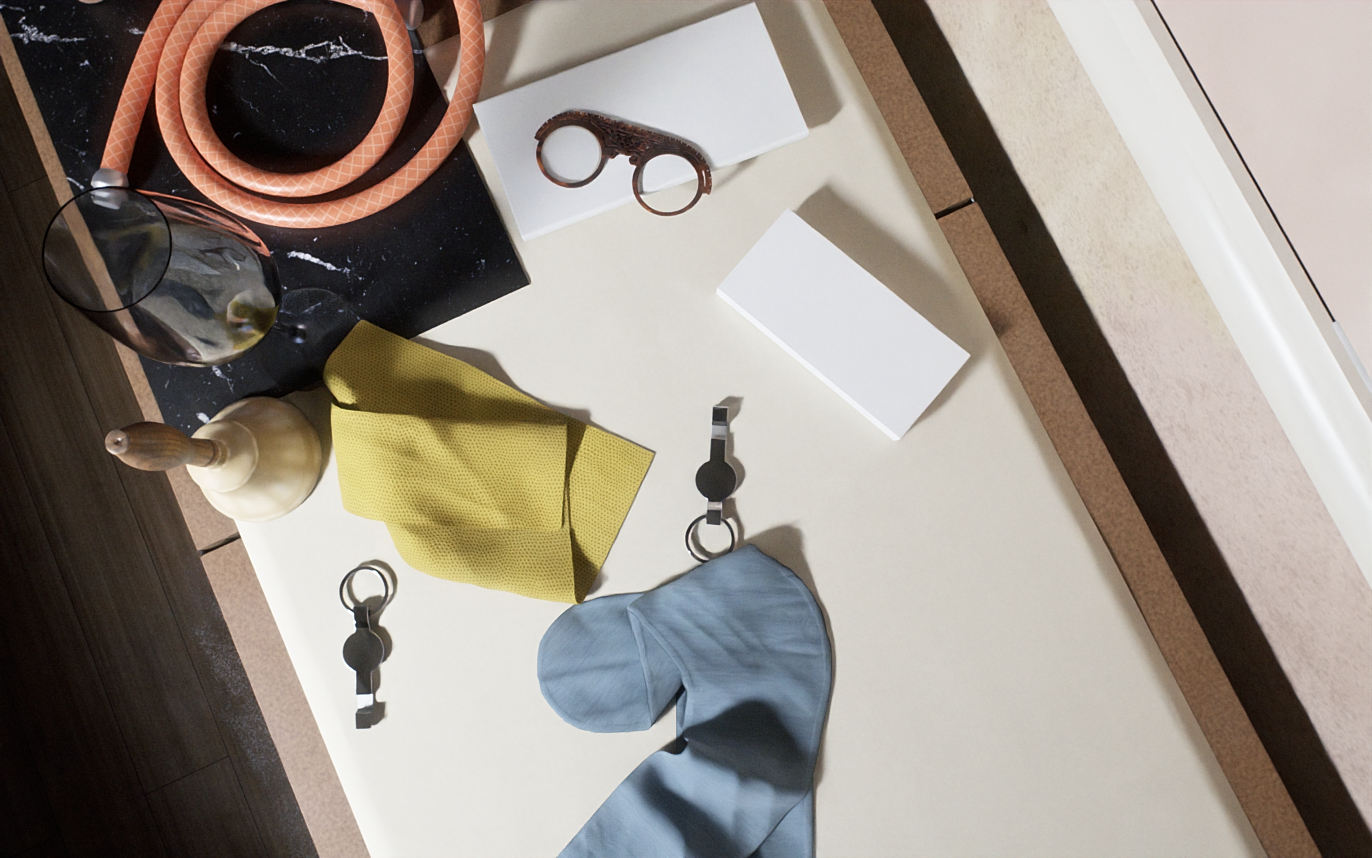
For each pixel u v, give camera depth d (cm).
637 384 63.8
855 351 61.9
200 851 132.4
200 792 133.3
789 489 62.8
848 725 60.9
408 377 63.0
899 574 62.0
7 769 134.3
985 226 64.5
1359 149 38.8
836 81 65.9
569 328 64.4
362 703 61.7
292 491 62.4
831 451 63.0
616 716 61.2
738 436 63.3
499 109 64.6
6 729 134.9
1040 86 59.4
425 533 61.2
